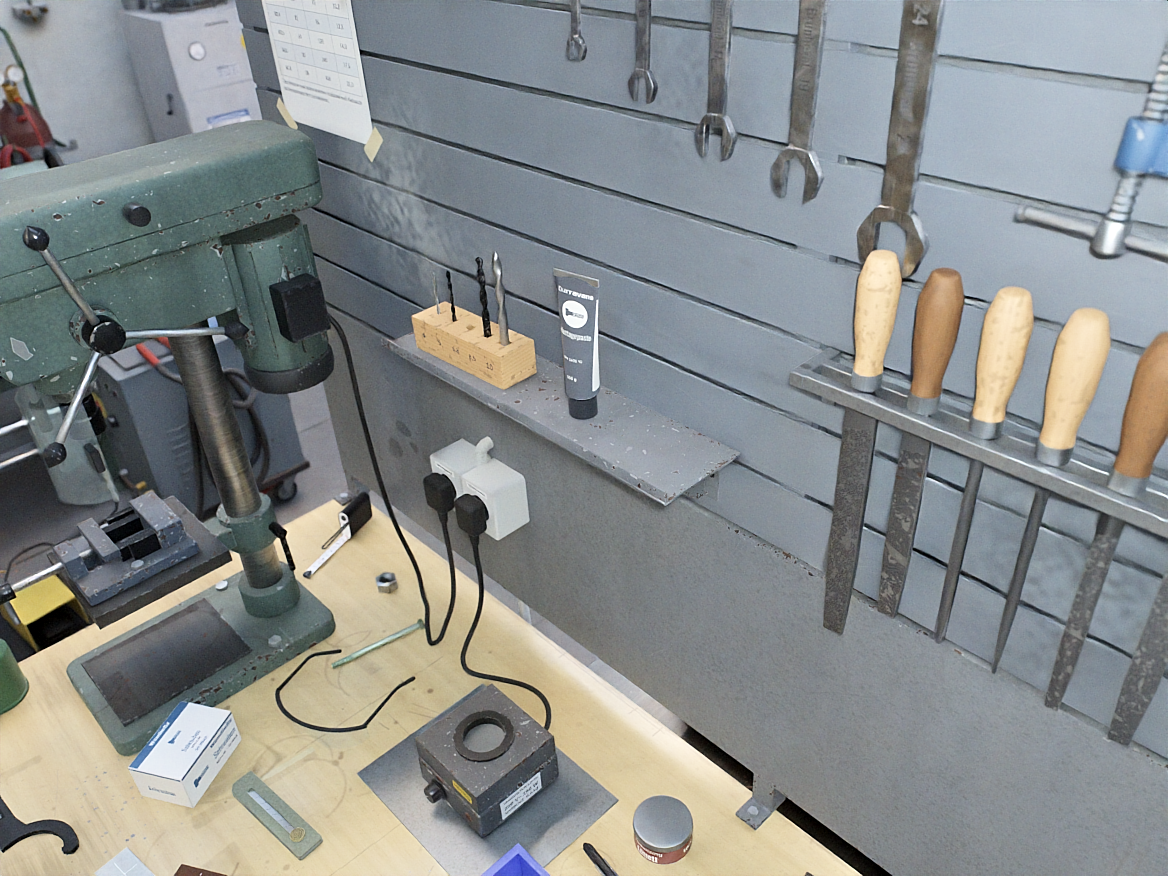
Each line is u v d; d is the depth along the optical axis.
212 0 4.224
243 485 1.262
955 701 0.812
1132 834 0.734
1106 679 0.693
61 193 0.957
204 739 1.161
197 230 1.044
